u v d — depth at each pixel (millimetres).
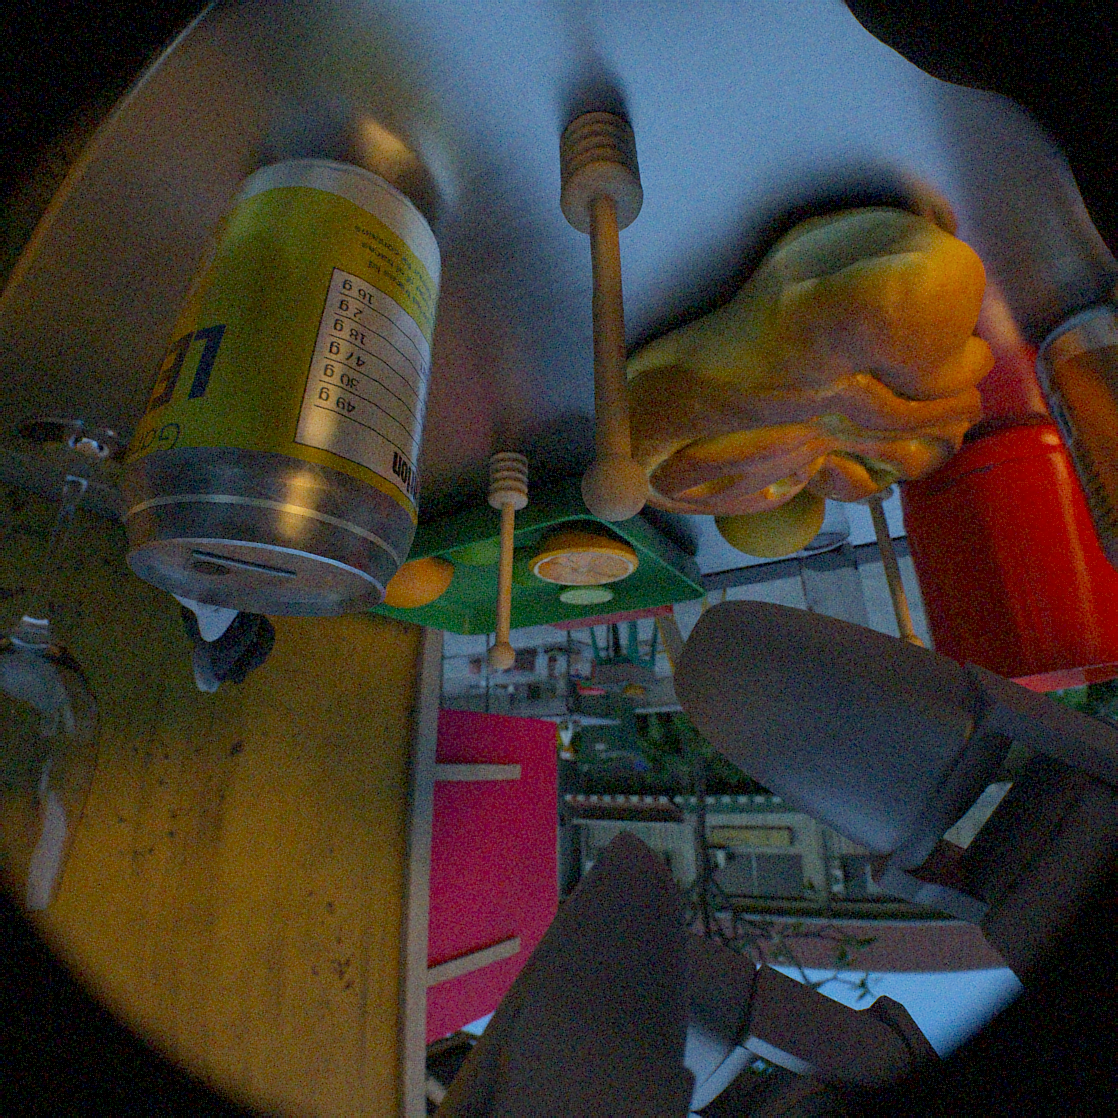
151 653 459
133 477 103
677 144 141
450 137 139
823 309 154
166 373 110
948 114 125
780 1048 67
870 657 61
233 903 462
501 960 722
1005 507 248
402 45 117
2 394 228
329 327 117
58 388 228
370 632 668
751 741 65
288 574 122
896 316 151
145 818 422
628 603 469
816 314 156
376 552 120
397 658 694
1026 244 162
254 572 120
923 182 146
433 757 691
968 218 156
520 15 111
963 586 259
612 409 106
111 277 174
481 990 679
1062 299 182
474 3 108
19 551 387
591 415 259
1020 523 242
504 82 126
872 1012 79
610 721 3586
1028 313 190
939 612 274
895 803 57
